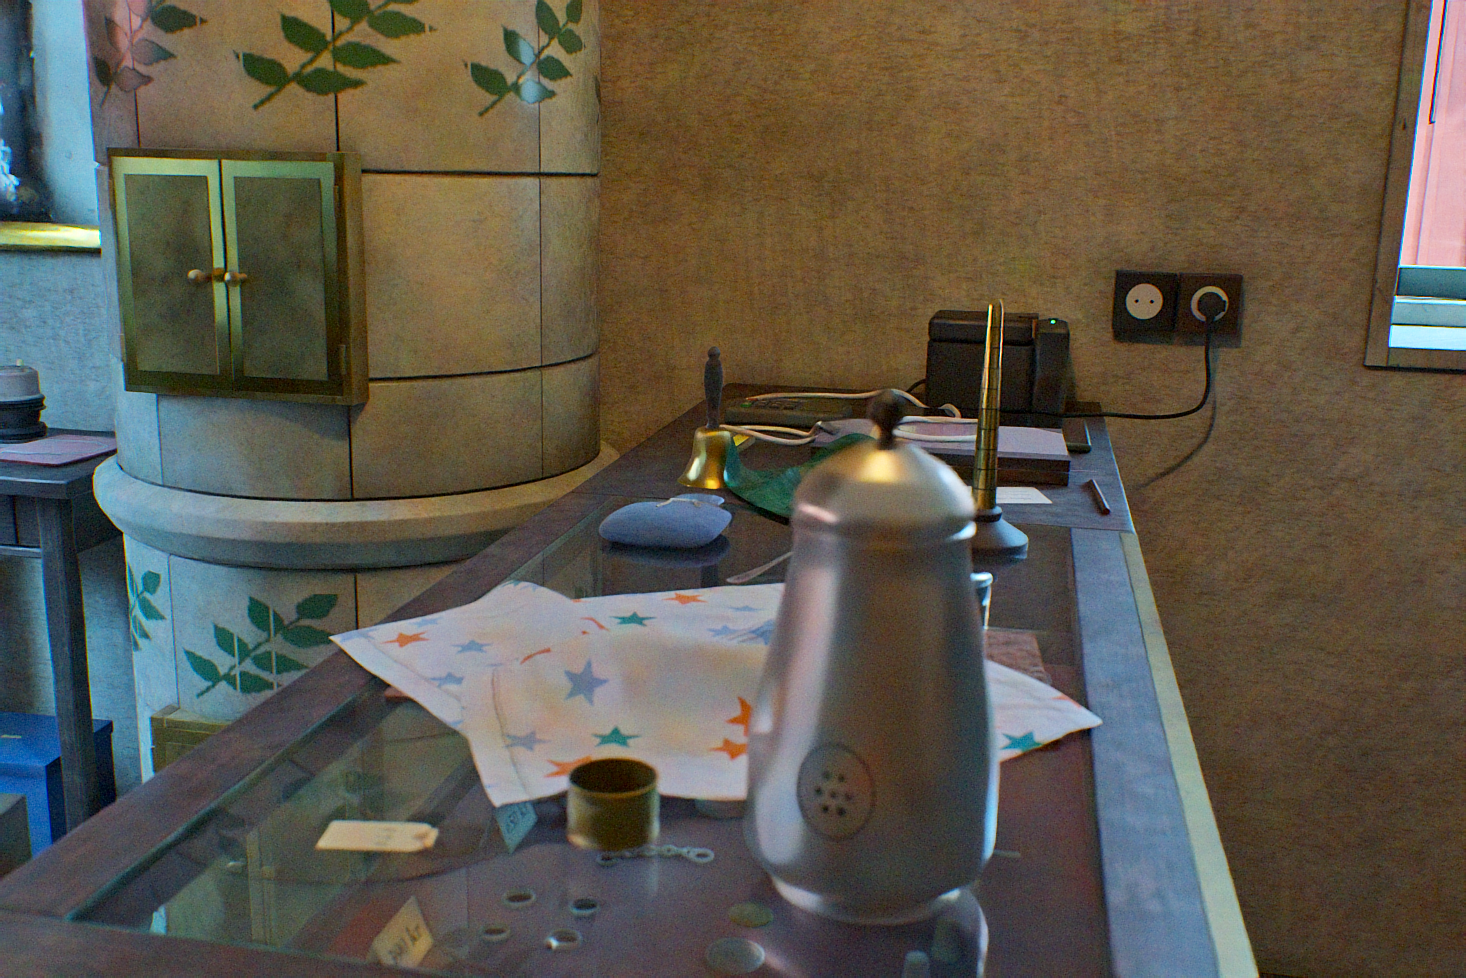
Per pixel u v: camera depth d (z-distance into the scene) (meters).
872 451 0.621
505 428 1.705
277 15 1.510
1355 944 2.210
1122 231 2.050
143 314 1.593
